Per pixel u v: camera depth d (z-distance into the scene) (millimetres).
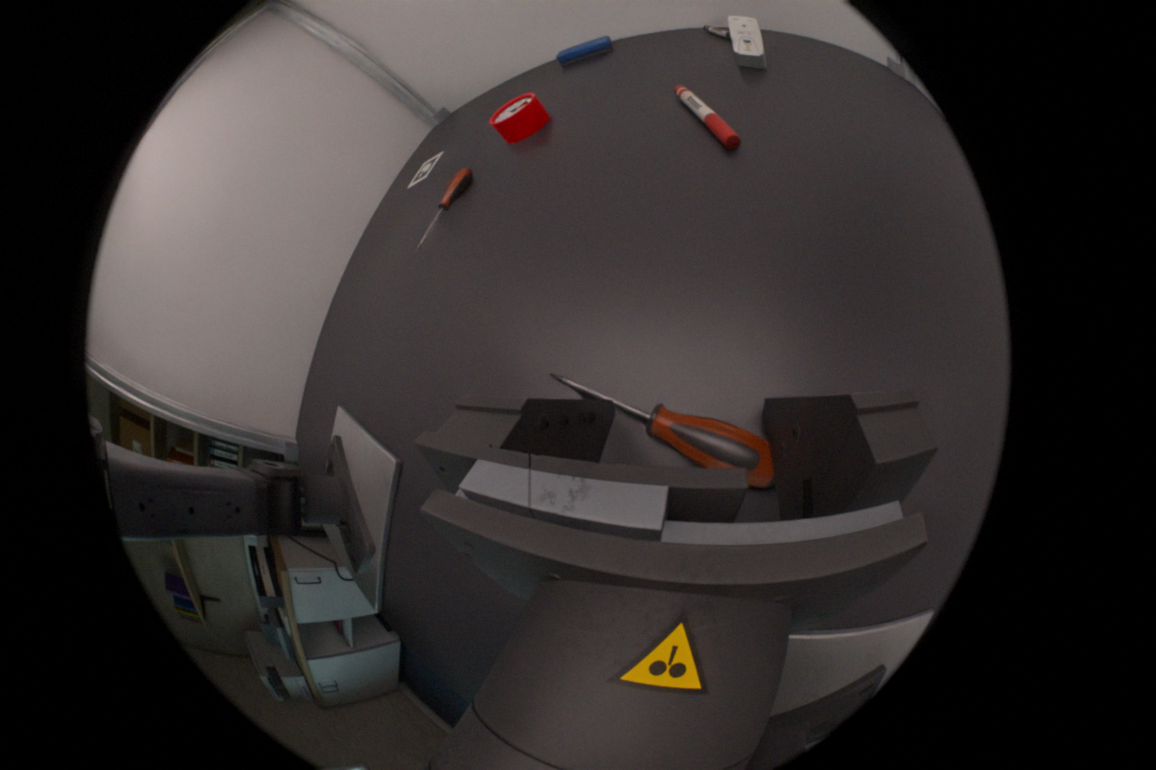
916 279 68
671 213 187
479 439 72
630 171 219
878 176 85
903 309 77
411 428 266
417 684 1049
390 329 349
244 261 380
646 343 172
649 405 160
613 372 178
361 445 299
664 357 163
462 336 262
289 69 239
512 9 310
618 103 263
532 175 290
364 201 623
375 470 269
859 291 101
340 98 430
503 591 167
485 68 507
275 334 489
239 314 394
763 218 147
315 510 231
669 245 181
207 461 639
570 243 227
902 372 74
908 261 73
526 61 476
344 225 595
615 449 163
